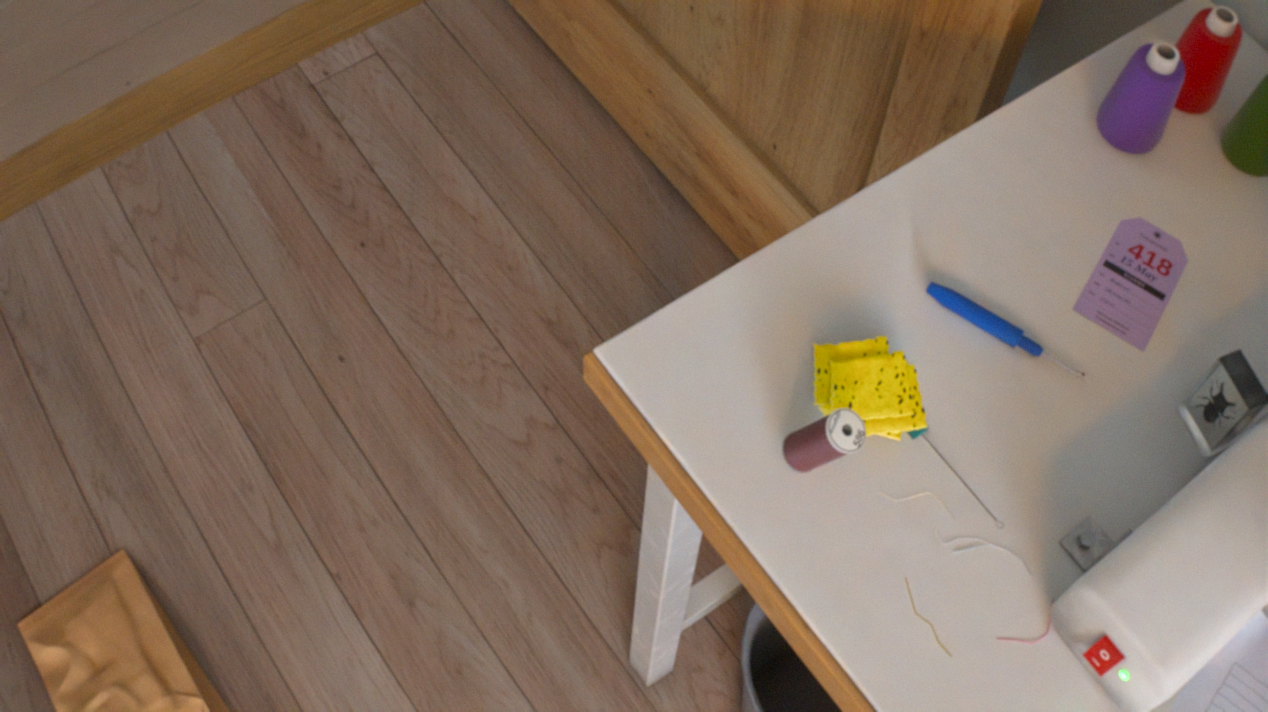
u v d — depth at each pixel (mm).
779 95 1504
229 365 1697
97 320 1725
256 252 1793
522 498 1618
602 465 1646
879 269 875
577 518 1607
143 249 1790
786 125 1527
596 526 1603
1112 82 978
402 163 1884
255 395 1676
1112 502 791
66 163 1866
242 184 1854
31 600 1508
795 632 748
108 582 1509
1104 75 982
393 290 1769
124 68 1969
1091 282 876
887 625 745
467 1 2060
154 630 1465
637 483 1635
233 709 1457
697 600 1381
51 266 1768
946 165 925
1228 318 867
